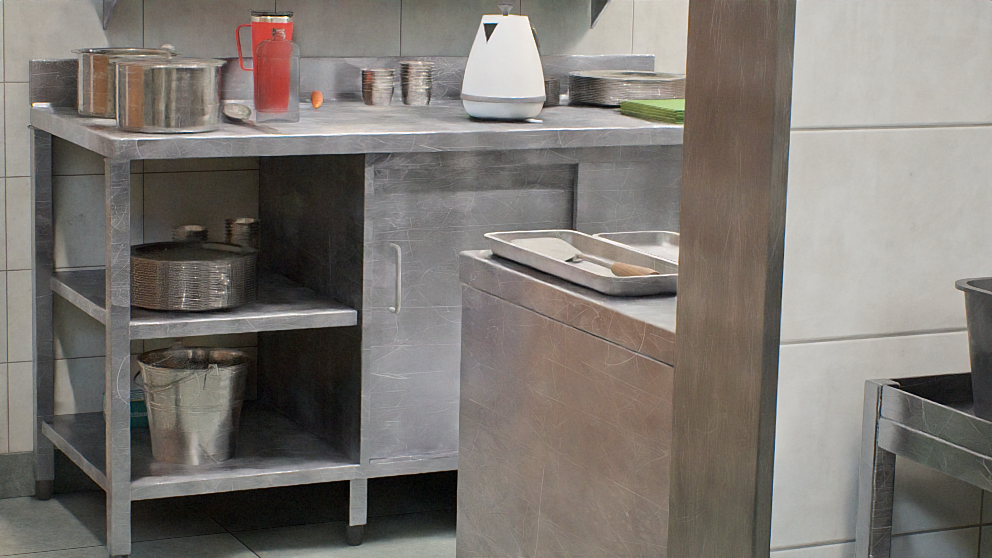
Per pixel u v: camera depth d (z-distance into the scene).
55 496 4.766
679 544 2.183
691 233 2.131
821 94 2.015
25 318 4.693
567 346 2.579
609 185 4.541
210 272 4.247
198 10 4.747
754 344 2.038
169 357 4.495
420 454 4.487
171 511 4.673
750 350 2.044
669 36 5.263
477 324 2.804
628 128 4.510
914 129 2.067
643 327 2.411
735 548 2.086
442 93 5.001
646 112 4.700
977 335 1.965
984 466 1.885
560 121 4.585
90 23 4.649
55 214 4.684
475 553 2.845
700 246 2.117
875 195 2.060
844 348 2.073
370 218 4.314
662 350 2.376
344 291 4.423
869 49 2.030
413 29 4.972
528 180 4.482
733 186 2.057
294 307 4.352
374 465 4.407
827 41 2.009
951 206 2.100
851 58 2.023
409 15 4.962
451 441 4.504
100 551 4.377
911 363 2.110
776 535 2.075
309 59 4.848
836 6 2.007
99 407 4.797
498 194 4.458
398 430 4.447
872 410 2.027
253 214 4.878
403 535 4.542
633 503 2.452
